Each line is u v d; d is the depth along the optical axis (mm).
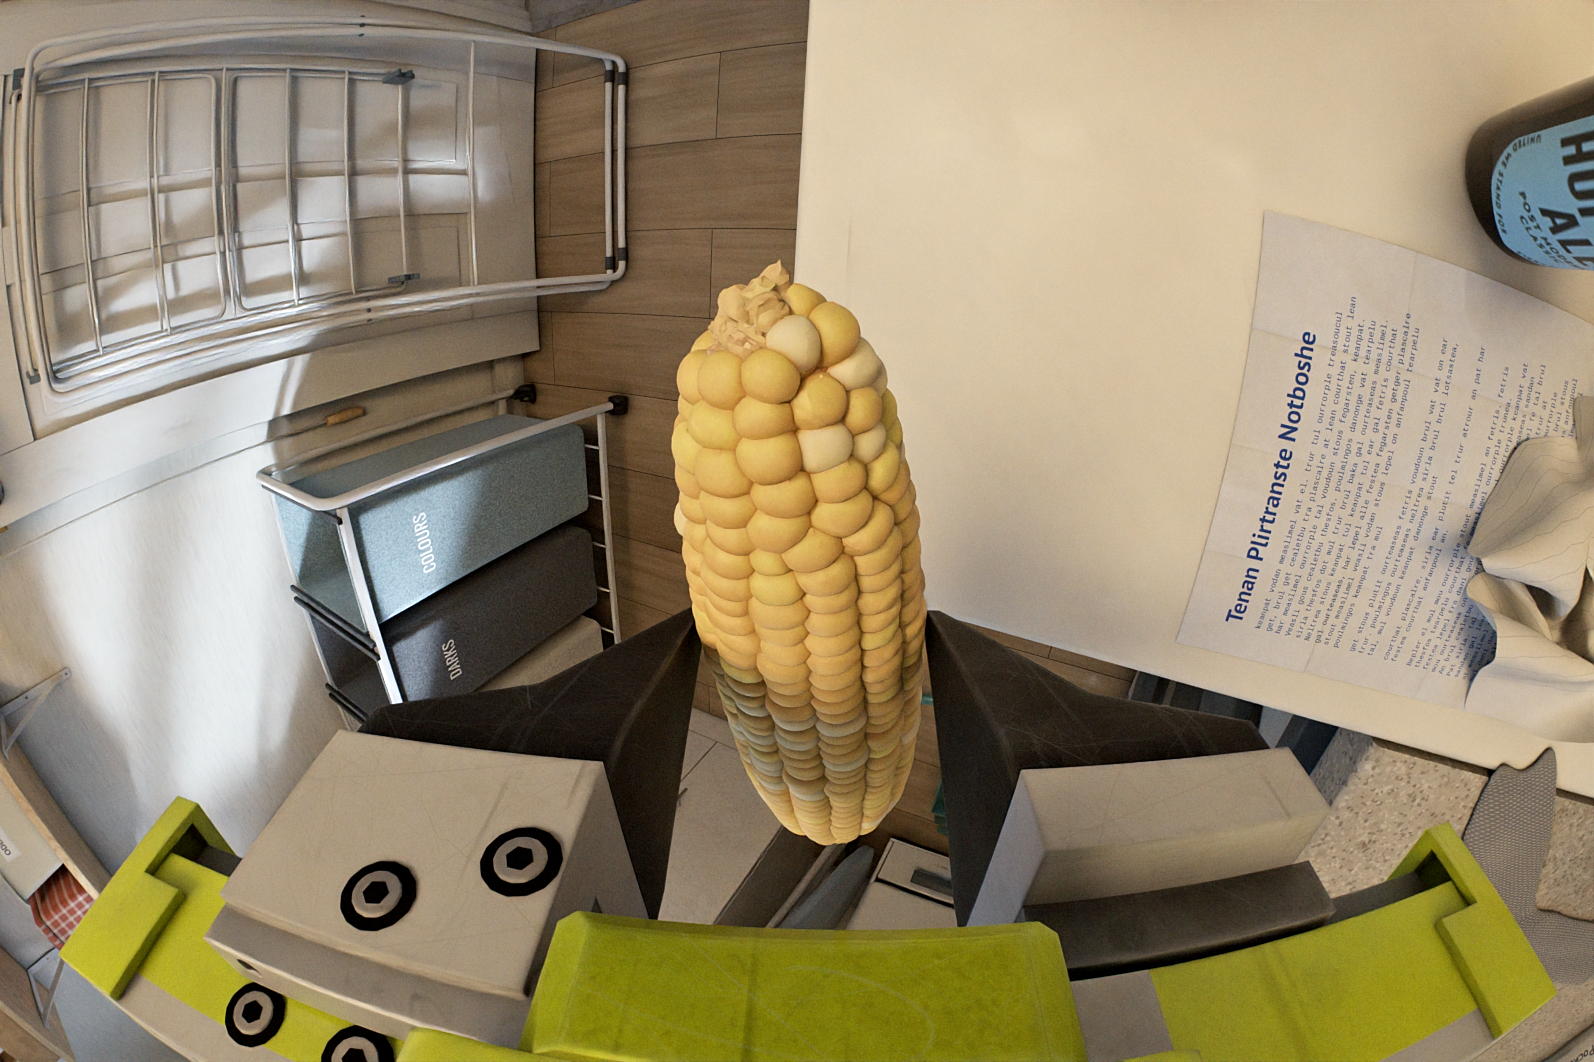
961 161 193
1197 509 205
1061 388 212
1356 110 118
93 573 696
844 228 223
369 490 873
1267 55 126
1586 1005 130
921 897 1411
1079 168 176
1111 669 1156
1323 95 122
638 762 79
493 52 1035
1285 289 159
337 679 1192
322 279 923
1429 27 86
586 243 1307
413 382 1274
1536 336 109
